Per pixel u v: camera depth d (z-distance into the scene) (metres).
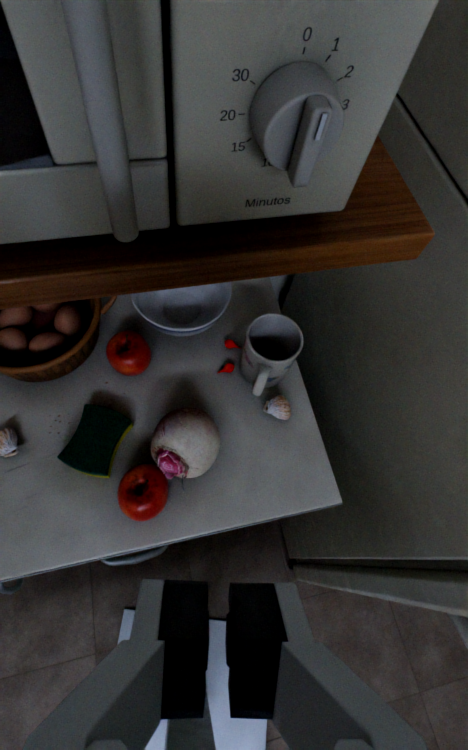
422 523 0.535
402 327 0.513
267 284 0.711
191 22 0.150
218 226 0.266
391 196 0.294
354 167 0.229
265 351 0.642
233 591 0.085
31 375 0.550
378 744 0.056
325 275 0.706
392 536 0.617
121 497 0.485
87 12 0.106
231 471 0.559
